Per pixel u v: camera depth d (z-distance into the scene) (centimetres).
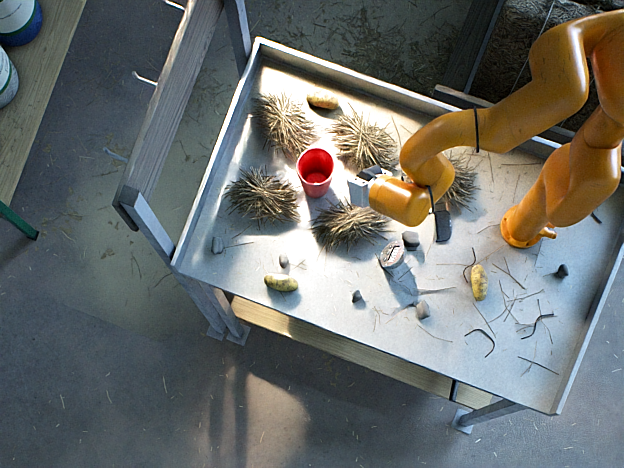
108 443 233.8
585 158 105.0
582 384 222.1
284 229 149.4
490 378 145.8
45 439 235.4
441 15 226.4
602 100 90.4
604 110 91.6
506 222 144.7
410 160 100.6
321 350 228.5
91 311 234.6
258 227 149.8
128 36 234.3
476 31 174.2
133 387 233.2
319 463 228.3
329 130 147.3
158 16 233.6
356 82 146.0
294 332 207.4
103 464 233.8
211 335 230.8
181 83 126.6
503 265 145.8
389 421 226.7
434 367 146.7
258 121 150.0
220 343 231.1
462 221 146.5
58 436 235.1
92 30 235.3
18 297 236.5
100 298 234.3
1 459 236.5
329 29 229.1
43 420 235.5
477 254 146.2
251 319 208.4
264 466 229.7
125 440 233.3
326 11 229.3
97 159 234.8
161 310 232.7
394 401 226.6
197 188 232.1
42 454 235.5
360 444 227.3
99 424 234.0
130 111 234.1
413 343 147.1
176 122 131.2
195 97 232.4
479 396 203.1
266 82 149.9
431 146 97.4
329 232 145.7
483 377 145.9
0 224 237.2
